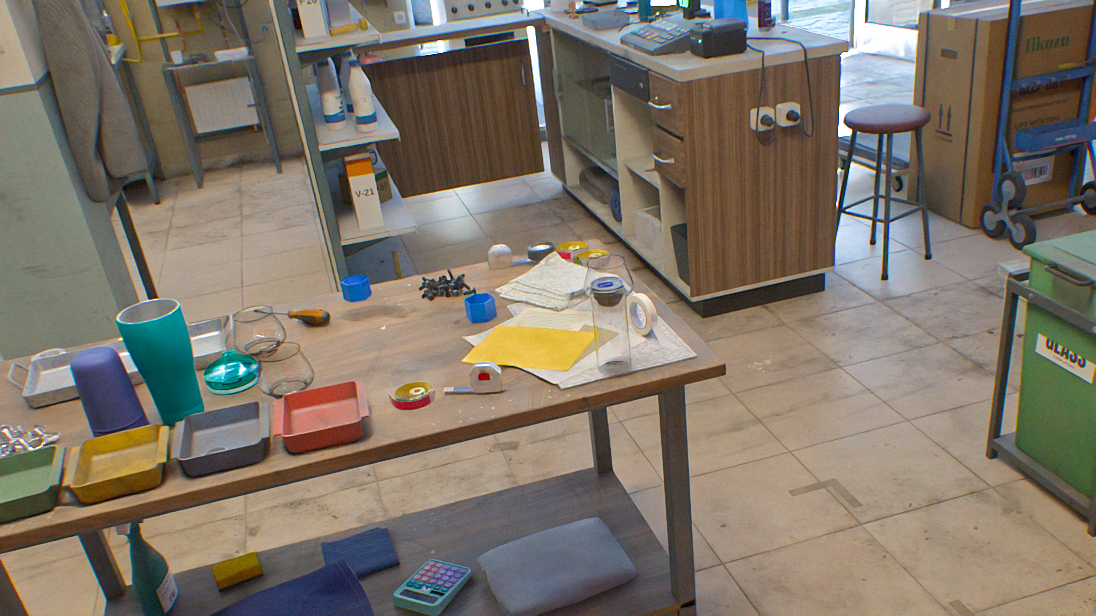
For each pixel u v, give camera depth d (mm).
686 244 3714
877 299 3820
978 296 3749
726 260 3722
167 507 1489
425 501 2936
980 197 4259
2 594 1552
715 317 3833
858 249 4278
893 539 2555
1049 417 2565
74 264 2917
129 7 6127
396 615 2043
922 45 4362
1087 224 4250
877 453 2904
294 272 4777
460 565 2165
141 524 2990
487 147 5245
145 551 2054
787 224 3727
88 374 1567
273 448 1571
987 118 4097
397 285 2129
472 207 5373
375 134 3376
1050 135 4019
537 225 5001
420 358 1801
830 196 3725
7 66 2640
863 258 4186
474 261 4647
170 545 2877
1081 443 2473
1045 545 2472
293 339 1937
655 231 4144
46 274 2907
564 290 1955
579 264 2116
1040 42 4014
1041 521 2554
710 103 3418
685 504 1870
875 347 3480
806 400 3212
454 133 5161
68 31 2732
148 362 1594
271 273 4799
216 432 1629
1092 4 4007
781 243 3758
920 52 4387
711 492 2821
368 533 2290
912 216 4554
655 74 3526
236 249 5175
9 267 2869
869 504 2694
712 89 3397
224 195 6116
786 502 2743
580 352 1737
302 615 2070
